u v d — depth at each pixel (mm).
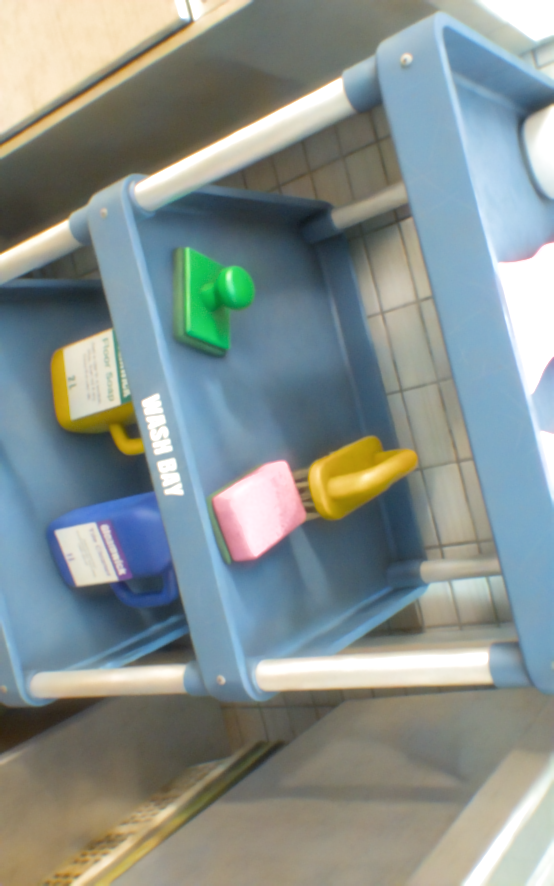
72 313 1149
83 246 1358
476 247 578
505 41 894
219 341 846
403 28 850
